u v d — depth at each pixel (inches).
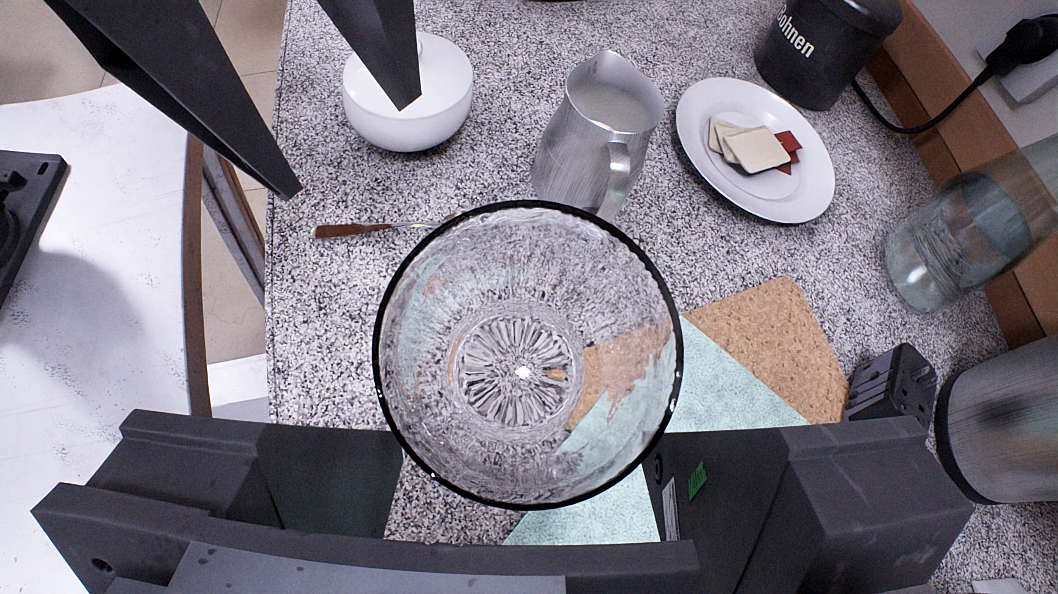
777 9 24.12
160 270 13.97
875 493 2.42
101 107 15.84
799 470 2.64
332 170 15.88
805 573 2.36
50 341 12.43
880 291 17.66
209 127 4.59
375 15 5.35
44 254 13.38
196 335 14.70
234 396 40.52
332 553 2.03
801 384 15.36
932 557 2.39
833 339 16.43
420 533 12.32
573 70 13.69
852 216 18.86
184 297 13.95
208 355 47.02
